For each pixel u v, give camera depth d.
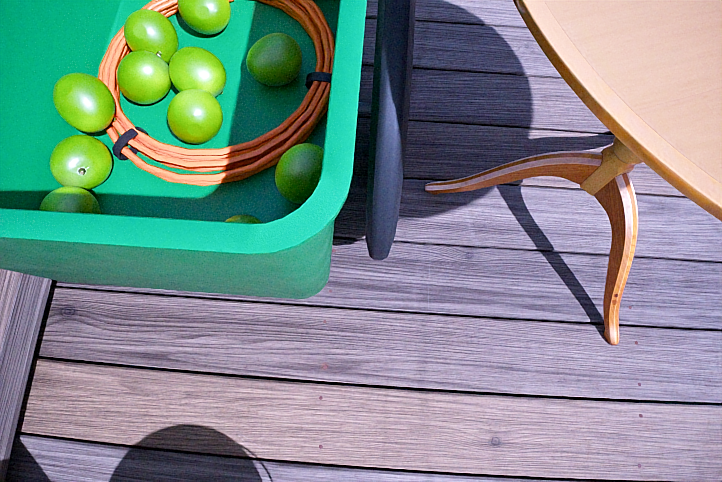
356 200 0.955
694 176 0.261
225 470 0.797
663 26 0.295
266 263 0.341
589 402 0.830
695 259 0.918
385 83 0.488
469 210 0.947
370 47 1.074
